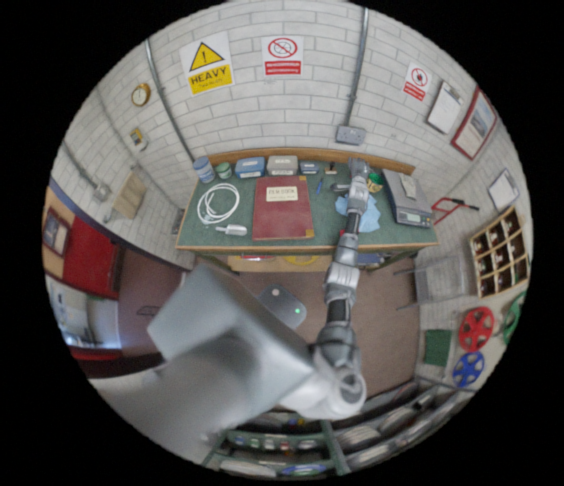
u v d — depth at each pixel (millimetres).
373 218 576
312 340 1163
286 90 413
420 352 920
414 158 644
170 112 386
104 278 962
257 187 656
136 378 284
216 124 537
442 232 972
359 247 569
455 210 773
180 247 571
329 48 205
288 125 584
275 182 667
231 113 497
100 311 974
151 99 272
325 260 1214
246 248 570
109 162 342
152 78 166
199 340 133
